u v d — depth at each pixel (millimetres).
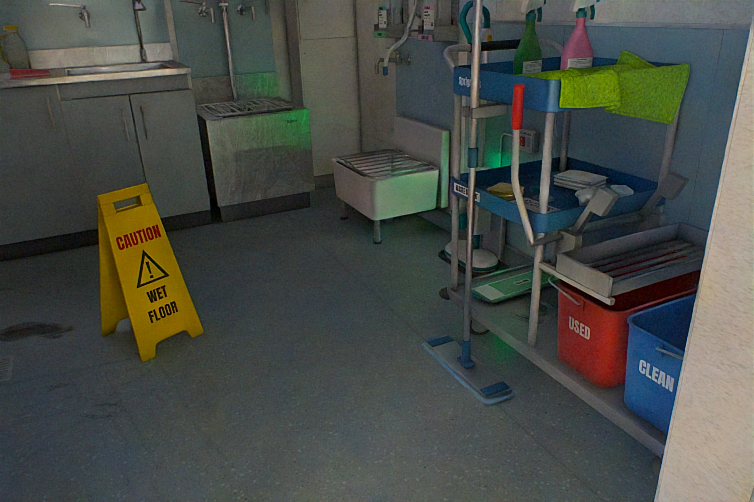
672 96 1699
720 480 982
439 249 3037
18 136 2885
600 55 2091
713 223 901
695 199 1868
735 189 859
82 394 1989
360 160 3301
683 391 1014
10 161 2906
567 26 2202
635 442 1687
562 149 2207
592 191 1840
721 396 949
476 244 2802
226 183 3398
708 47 1731
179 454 1705
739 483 951
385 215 3067
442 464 1633
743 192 849
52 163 2990
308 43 3710
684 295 1615
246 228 3422
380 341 2235
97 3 3330
